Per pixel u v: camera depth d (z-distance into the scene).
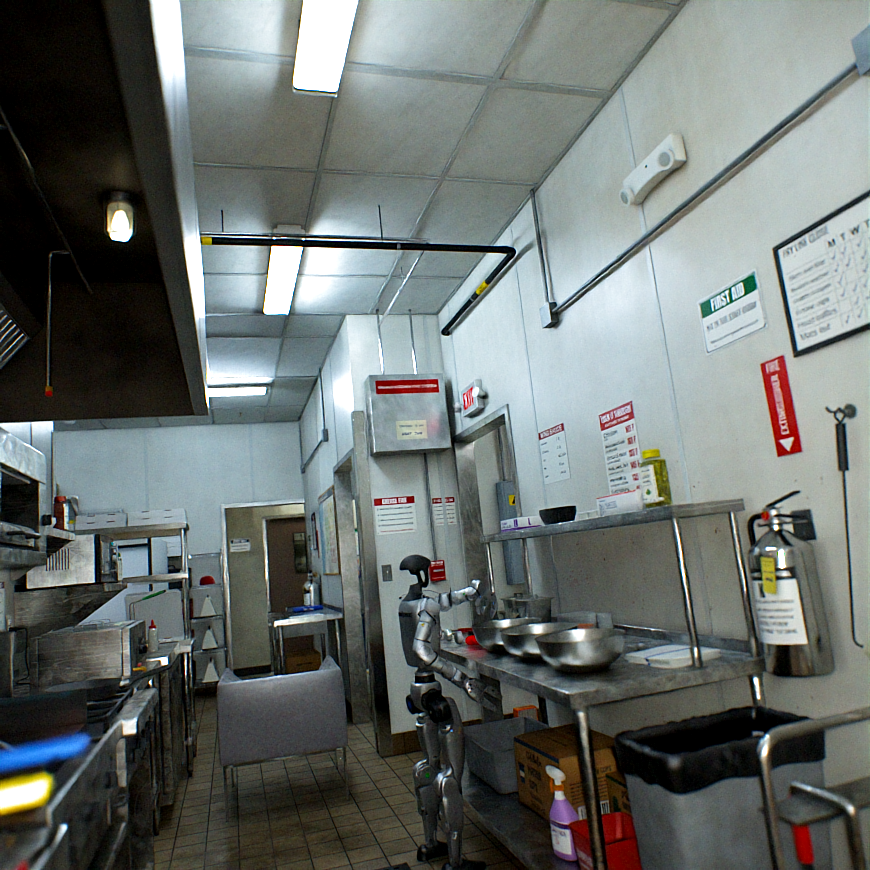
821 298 1.943
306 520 8.533
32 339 2.971
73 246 2.746
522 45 2.581
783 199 2.064
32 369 2.948
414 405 5.012
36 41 1.692
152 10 0.874
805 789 1.428
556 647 2.208
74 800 1.437
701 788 1.669
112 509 7.987
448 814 2.829
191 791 4.295
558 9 2.419
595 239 3.115
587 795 1.935
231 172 3.215
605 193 3.015
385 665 4.765
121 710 2.312
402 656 4.822
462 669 4.917
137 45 0.930
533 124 3.084
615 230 2.955
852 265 1.840
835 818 1.970
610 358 3.043
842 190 1.863
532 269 3.755
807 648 1.876
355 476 5.130
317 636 7.998
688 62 2.443
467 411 4.713
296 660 6.347
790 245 2.041
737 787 1.706
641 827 1.810
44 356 2.971
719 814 1.681
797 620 1.892
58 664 2.792
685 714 2.635
